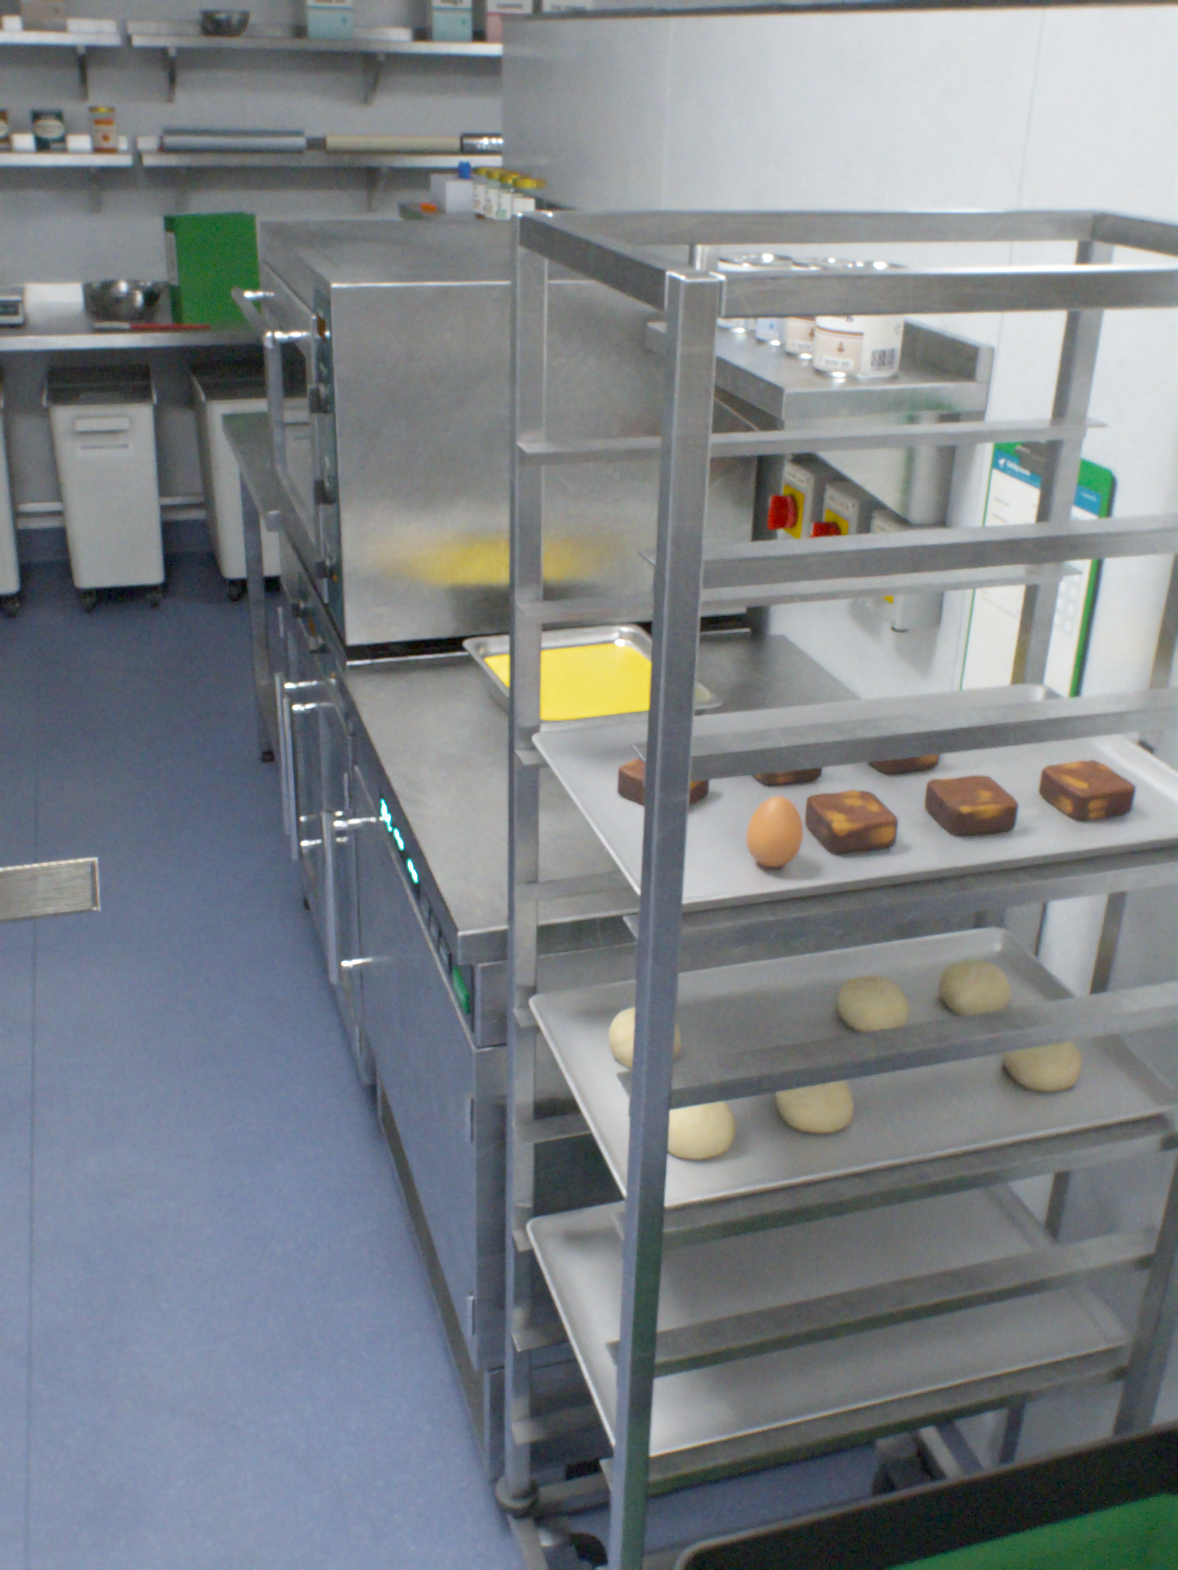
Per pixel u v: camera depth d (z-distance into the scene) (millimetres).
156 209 5237
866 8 1985
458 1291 1910
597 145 3046
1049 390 1701
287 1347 2270
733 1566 1274
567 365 2186
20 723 4292
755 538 2510
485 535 2255
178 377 5483
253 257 4961
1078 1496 1376
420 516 2215
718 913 1160
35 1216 2508
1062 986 1566
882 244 2017
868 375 1804
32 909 3386
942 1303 1393
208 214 4883
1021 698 1541
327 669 2468
